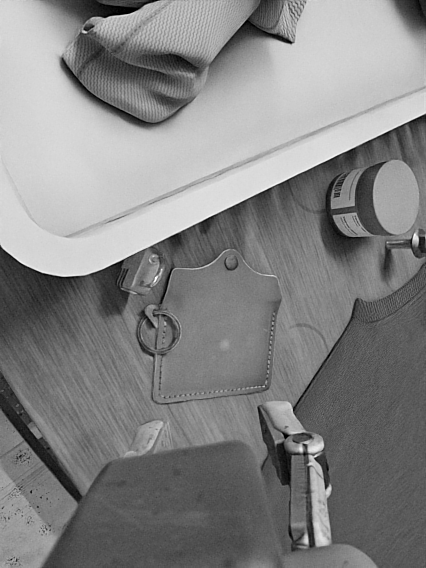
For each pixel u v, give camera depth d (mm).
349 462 365
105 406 247
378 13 349
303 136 305
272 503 319
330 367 344
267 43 287
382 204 294
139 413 259
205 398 285
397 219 305
